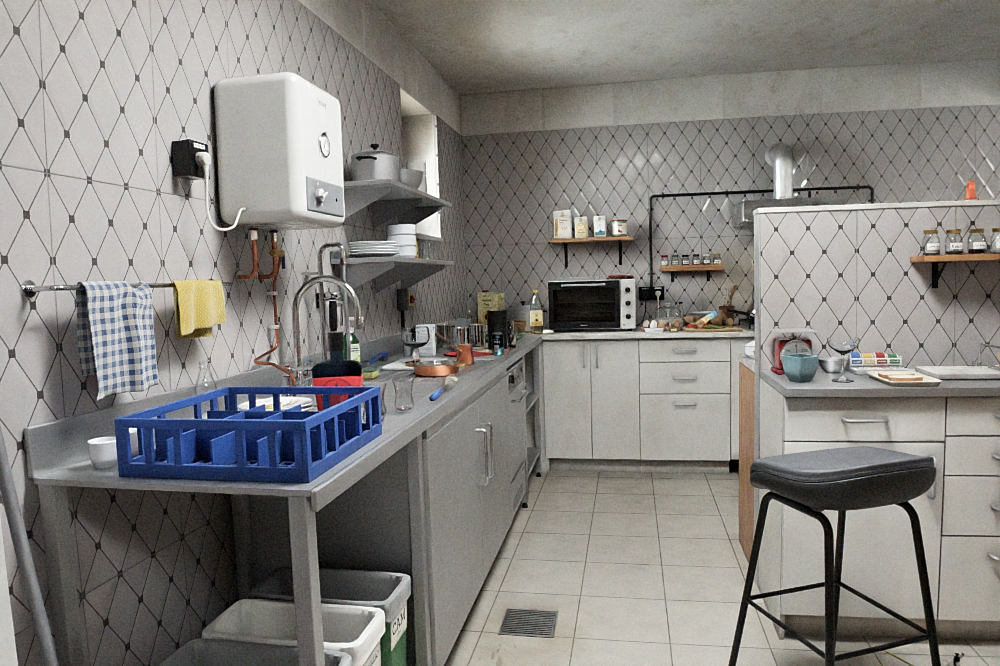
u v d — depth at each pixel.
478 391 2.561
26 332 1.323
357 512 1.948
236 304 2.066
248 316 2.132
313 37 2.597
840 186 4.497
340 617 1.686
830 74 4.477
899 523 2.193
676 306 4.778
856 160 4.479
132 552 1.603
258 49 2.201
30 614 1.311
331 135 2.113
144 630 1.633
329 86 2.738
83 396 1.466
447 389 2.233
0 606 0.550
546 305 4.949
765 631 2.375
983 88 4.305
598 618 2.521
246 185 1.930
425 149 4.323
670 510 3.664
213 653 1.528
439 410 1.986
